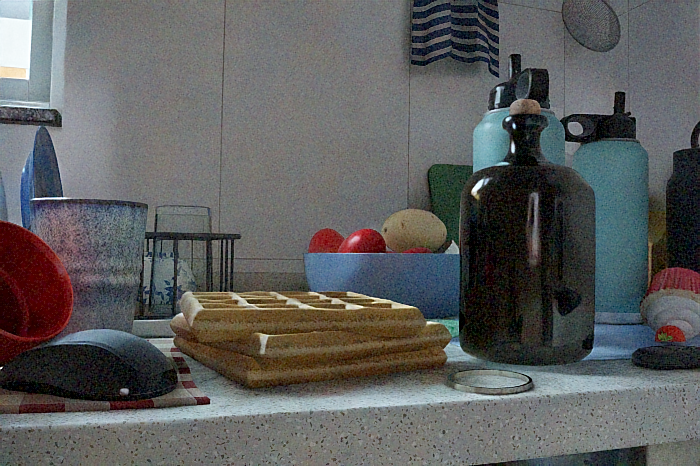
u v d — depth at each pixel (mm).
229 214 918
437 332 468
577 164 777
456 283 705
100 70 866
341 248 721
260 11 937
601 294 742
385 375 436
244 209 925
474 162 630
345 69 976
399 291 688
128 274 489
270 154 938
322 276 728
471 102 1043
